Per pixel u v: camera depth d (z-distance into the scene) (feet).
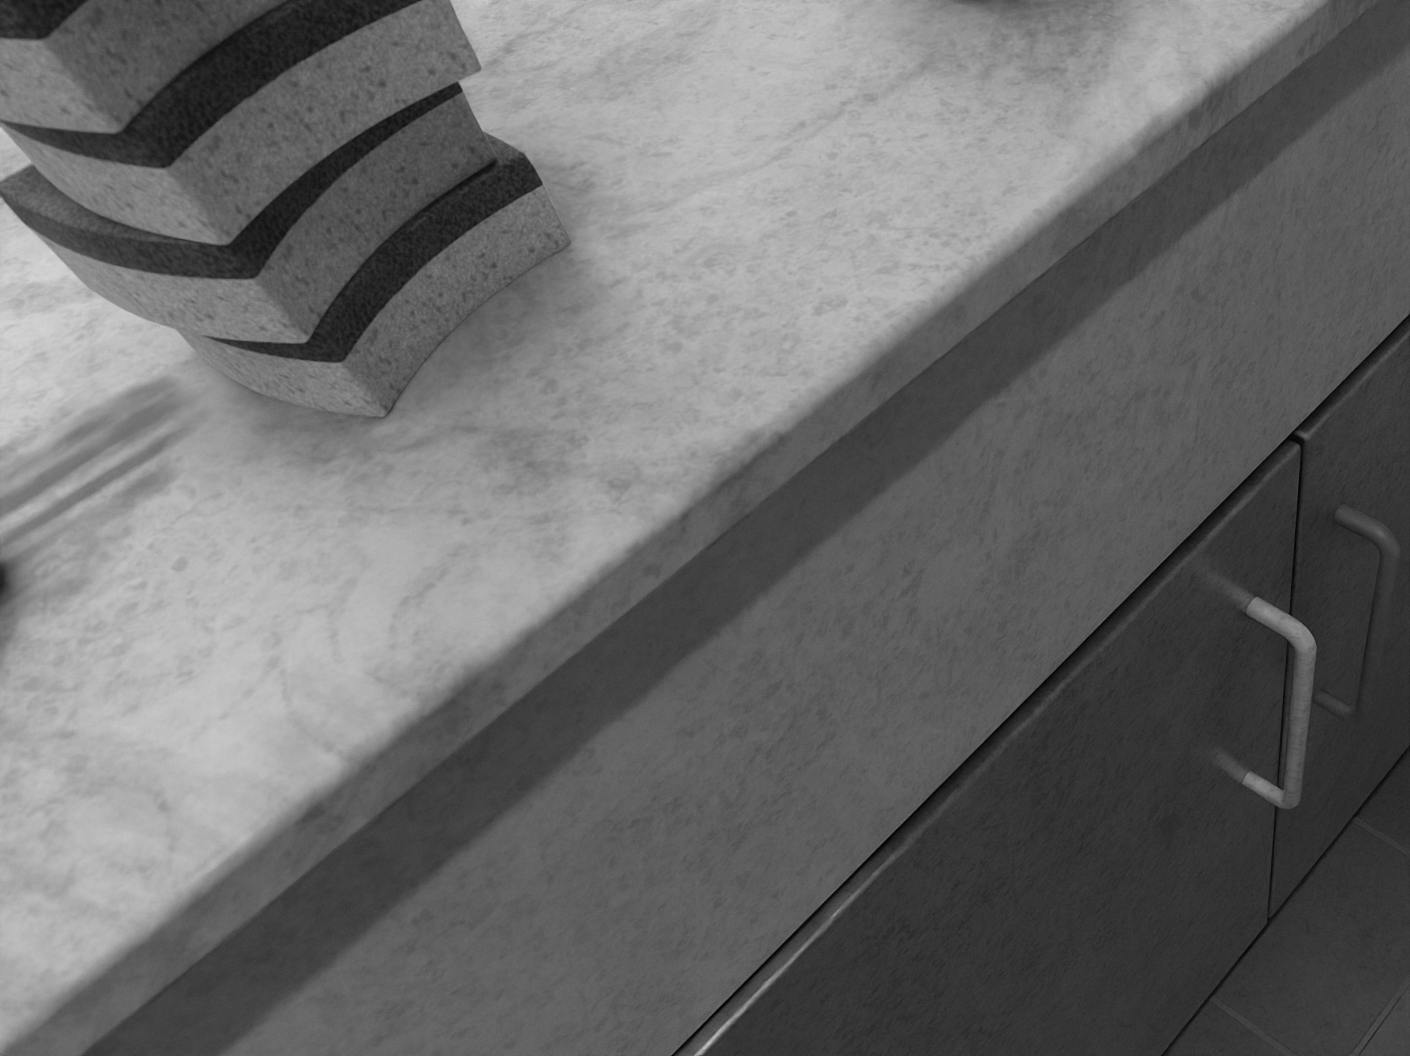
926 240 1.145
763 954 1.522
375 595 0.951
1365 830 4.178
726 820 1.321
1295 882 3.614
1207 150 1.378
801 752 1.364
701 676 1.172
